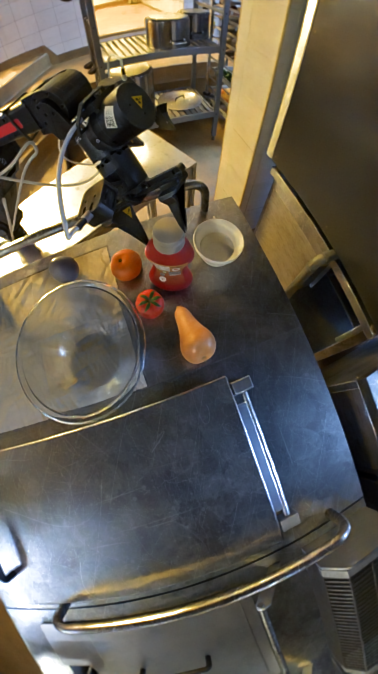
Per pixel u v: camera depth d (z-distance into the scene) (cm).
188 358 46.5
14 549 35.5
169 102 179.2
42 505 38.9
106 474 41.1
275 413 47.0
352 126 51.5
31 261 70.8
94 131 26.9
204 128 207.1
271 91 71.8
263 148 97.7
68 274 52.4
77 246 60.2
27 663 72.2
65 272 52.0
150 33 114.0
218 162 190.5
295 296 131.1
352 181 60.5
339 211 70.4
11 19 129.3
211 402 44.9
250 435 43.5
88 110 24.7
